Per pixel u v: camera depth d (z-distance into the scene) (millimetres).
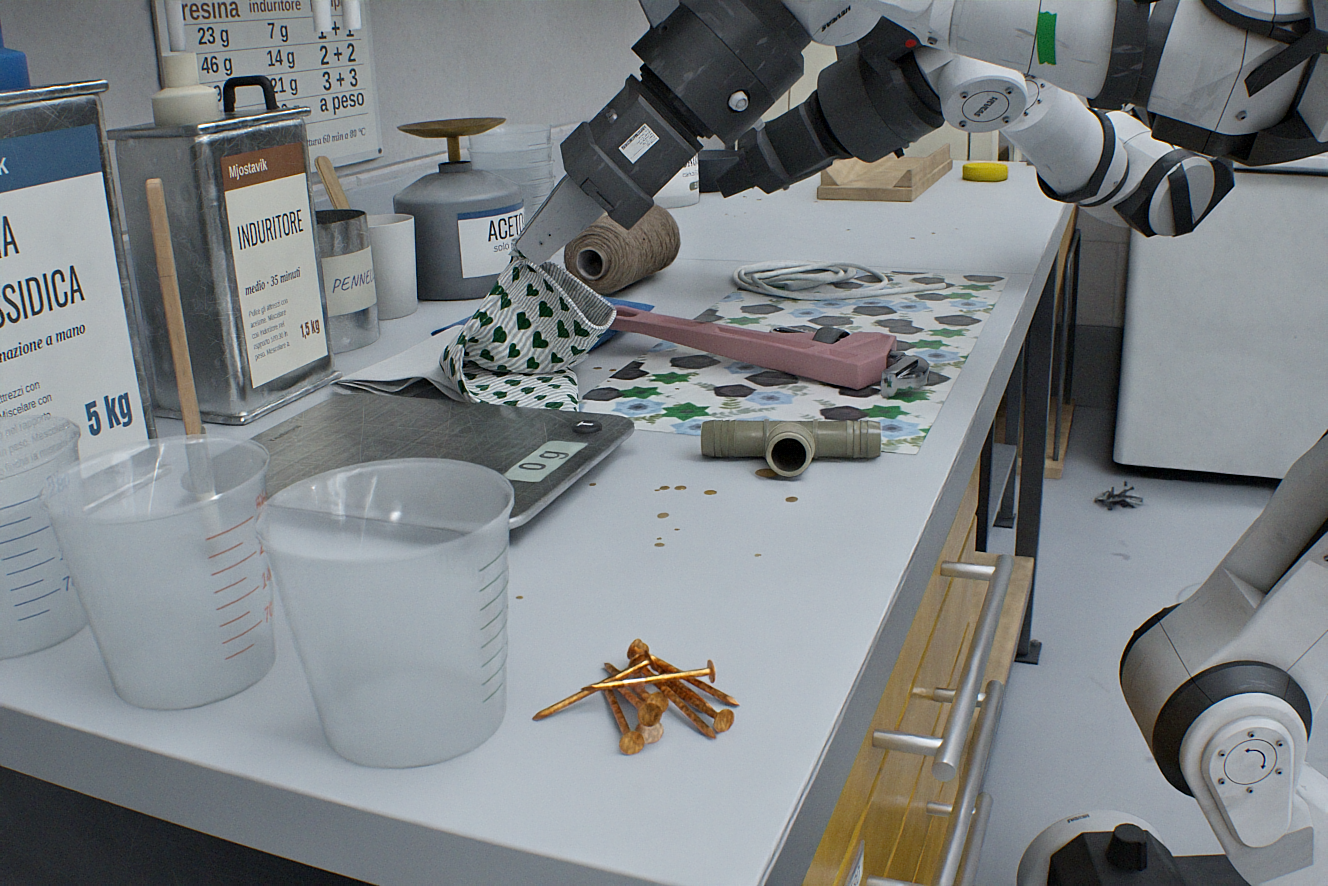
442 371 812
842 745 442
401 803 397
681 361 886
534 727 439
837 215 1480
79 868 572
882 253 1243
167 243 532
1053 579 2482
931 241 1298
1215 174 1024
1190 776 986
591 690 441
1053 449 3034
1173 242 2739
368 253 964
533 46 1606
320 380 865
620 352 919
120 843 548
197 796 429
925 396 784
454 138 1116
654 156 717
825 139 964
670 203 1578
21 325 593
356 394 785
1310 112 642
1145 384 2876
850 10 727
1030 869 1441
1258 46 601
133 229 769
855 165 1718
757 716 440
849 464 677
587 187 701
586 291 779
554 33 1658
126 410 669
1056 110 935
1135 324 2837
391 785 407
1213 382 2811
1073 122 952
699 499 638
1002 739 1947
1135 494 2884
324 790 404
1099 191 1011
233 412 791
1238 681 976
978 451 773
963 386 804
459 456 664
